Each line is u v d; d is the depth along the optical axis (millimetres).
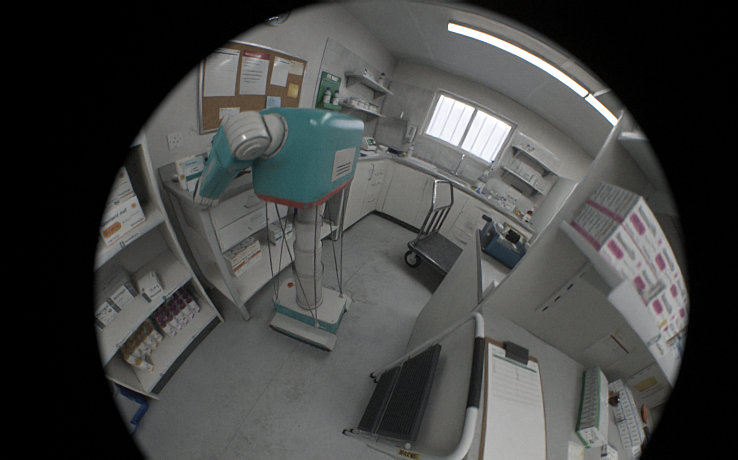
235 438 641
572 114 853
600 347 431
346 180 652
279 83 709
